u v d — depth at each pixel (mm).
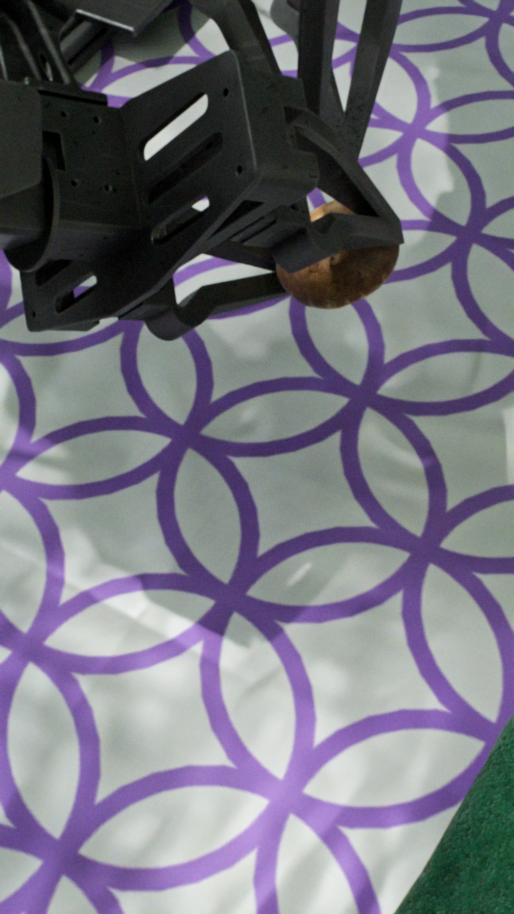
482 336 523
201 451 491
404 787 403
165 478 483
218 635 440
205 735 417
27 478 485
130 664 434
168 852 393
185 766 410
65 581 456
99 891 386
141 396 509
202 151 347
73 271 388
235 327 531
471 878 361
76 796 405
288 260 357
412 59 643
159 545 464
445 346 520
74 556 462
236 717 420
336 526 467
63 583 455
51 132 338
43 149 340
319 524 467
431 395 504
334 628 440
